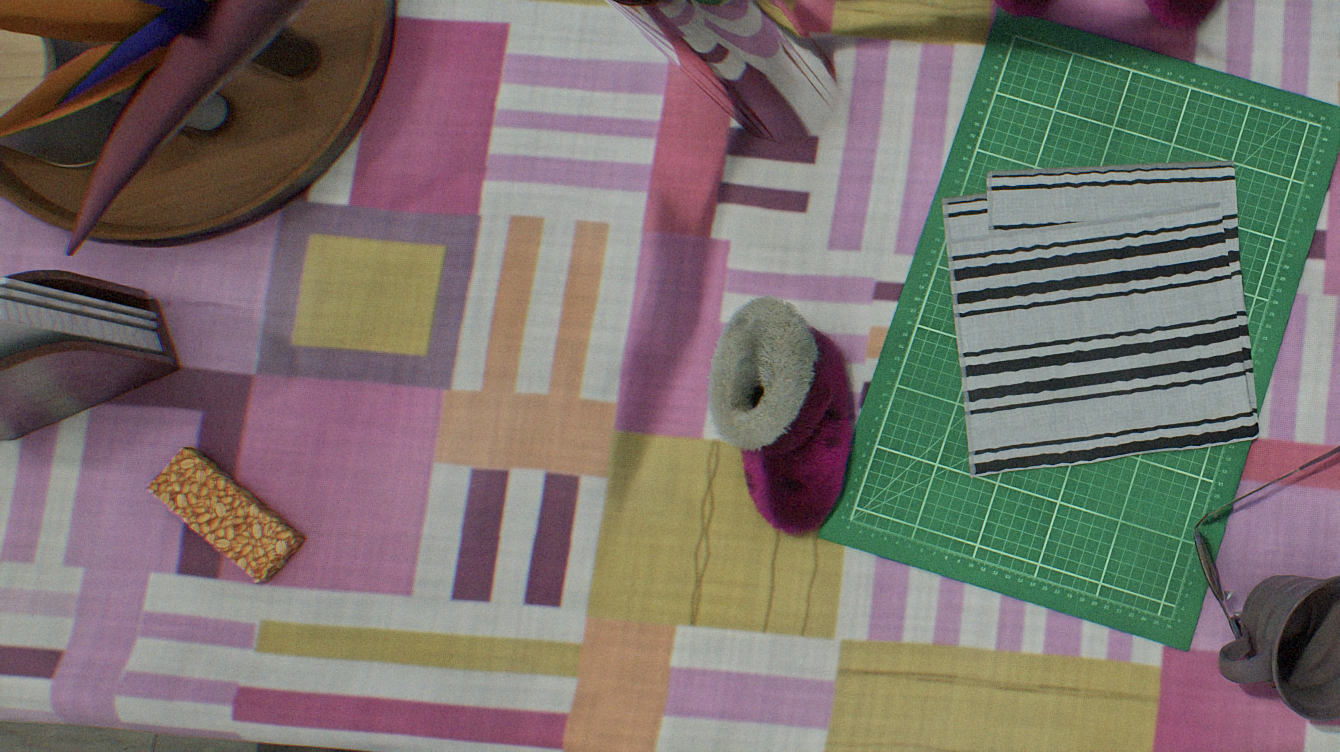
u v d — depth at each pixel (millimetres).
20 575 1098
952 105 1156
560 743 1074
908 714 1084
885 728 1080
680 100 1155
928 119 1154
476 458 1112
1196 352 1119
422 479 1110
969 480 1108
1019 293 1126
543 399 1119
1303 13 1168
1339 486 1112
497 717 1076
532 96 1155
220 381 1120
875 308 1131
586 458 1113
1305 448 1116
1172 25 1152
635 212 1142
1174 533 1103
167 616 1094
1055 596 1096
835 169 1147
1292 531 1107
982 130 1150
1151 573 1099
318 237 1138
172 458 1098
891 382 1119
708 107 1154
